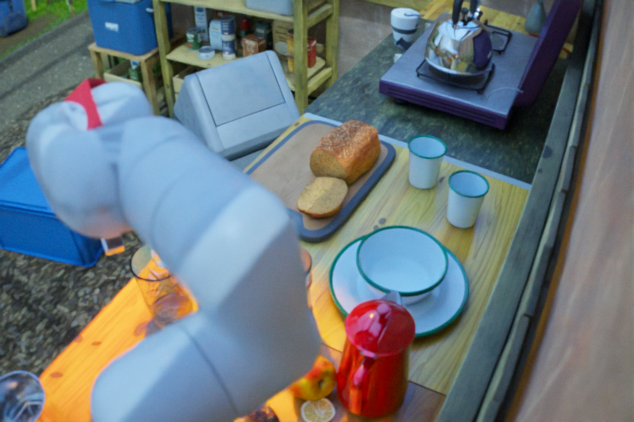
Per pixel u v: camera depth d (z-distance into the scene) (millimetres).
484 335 636
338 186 1144
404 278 1009
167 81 2869
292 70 2544
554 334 474
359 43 2627
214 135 1739
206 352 327
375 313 728
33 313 2007
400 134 1381
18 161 2265
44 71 3653
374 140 1217
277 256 309
